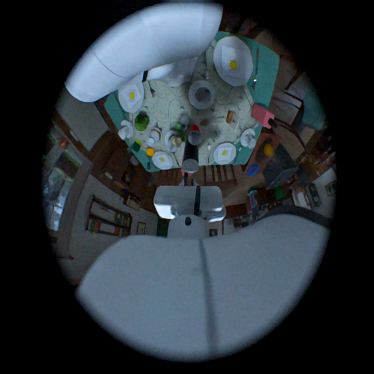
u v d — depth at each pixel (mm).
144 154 578
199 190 191
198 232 97
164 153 557
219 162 600
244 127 323
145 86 176
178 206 161
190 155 370
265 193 2243
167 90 220
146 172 1810
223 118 321
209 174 2052
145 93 207
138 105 240
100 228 518
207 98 231
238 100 212
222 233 2505
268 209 2136
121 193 1196
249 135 323
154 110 299
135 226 1528
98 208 571
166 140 462
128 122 300
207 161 630
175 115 339
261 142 388
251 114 235
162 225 2591
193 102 268
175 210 156
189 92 225
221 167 1772
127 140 429
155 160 626
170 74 92
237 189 2728
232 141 434
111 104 160
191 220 110
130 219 1287
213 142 472
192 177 2225
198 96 241
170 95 244
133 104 227
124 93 153
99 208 594
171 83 169
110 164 725
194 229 99
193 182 244
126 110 233
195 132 425
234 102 229
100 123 434
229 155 531
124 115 262
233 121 278
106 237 592
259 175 1796
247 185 2411
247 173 764
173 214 166
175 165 697
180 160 642
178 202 168
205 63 110
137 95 196
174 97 255
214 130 399
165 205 150
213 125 373
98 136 470
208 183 750
